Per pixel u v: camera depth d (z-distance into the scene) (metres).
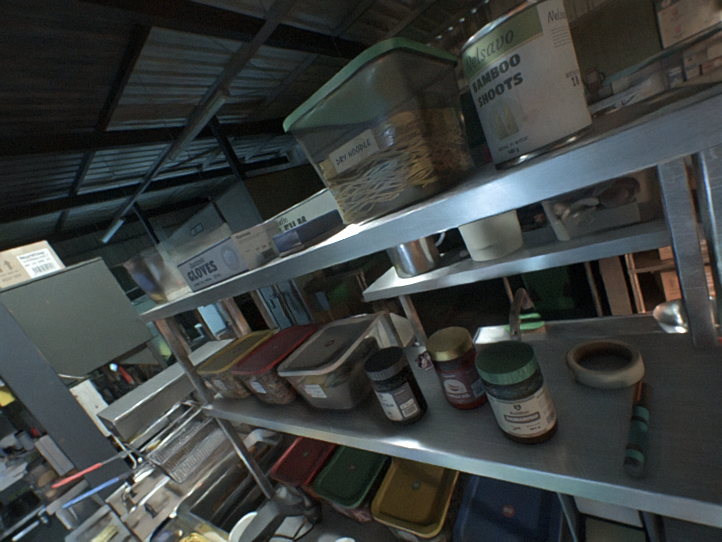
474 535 0.633
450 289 4.545
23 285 1.511
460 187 0.323
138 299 6.659
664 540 0.347
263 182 3.939
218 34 2.503
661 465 0.324
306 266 0.430
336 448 1.092
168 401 0.985
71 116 3.111
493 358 0.412
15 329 1.354
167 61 2.937
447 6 4.285
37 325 1.522
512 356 0.399
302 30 3.214
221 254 0.586
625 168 0.213
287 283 4.118
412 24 4.407
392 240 0.338
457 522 0.664
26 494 3.346
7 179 3.672
